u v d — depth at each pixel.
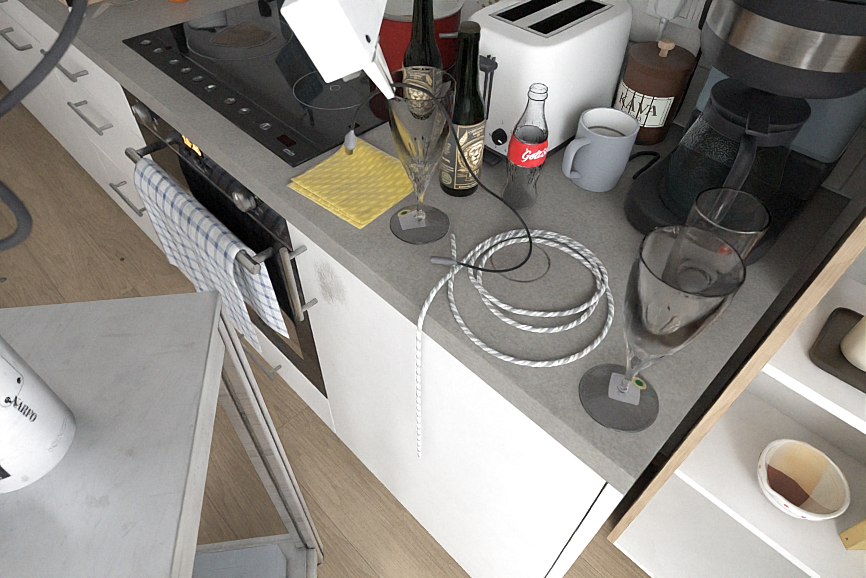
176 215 1.056
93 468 0.474
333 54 0.422
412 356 0.783
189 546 0.467
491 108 0.785
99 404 0.515
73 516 0.446
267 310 1.143
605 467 0.534
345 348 0.982
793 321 0.655
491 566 1.038
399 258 0.699
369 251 0.706
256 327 1.426
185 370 0.543
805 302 0.631
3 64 2.233
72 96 1.560
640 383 0.568
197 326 0.580
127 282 1.882
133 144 1.331
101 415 0.508
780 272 0.696
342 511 1.376
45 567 0.420
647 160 0.857
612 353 0.605
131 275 1.905
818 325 0.781
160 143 1.151
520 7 0.794
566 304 0.652
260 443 0.811
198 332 0.575
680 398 0.568
